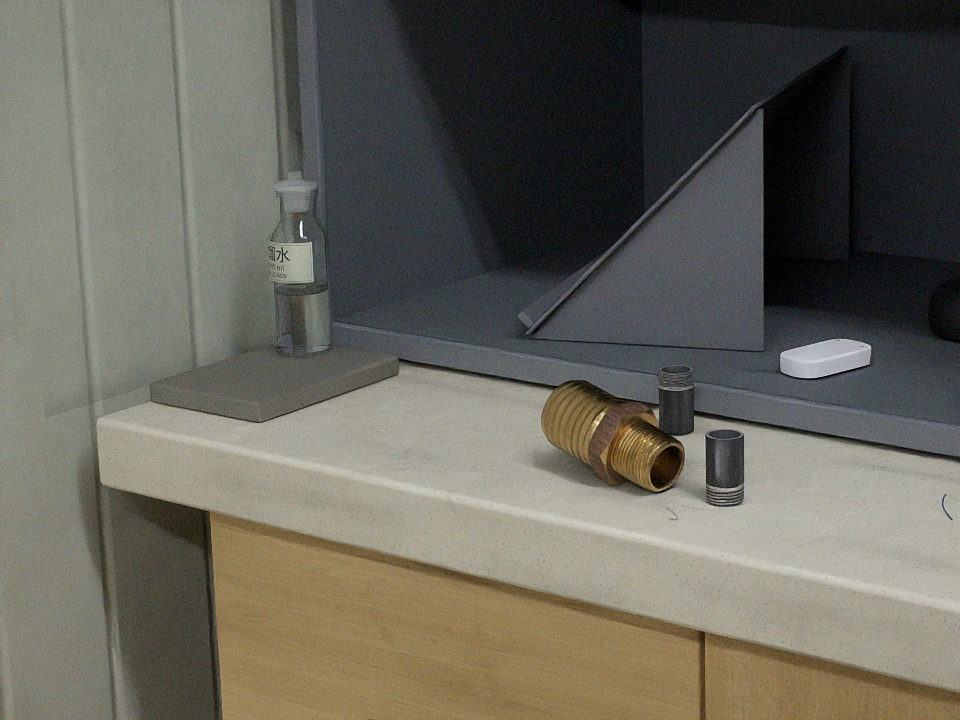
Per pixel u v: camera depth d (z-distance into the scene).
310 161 1.651
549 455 1.425
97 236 1.562
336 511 1.418
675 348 1.569
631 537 1.282
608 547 1.293
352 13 1.651
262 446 1.462
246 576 1.519
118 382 1.595
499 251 1.817
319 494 1.424
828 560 1.231
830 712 1.256
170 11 1.587
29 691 1.569
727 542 1.263
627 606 1.293
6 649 1.549
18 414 1.530
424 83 1.721
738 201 1.531
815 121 1.786
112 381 1.590
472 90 1.765
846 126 1.779
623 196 1.935
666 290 1.563
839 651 1.212
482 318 1.667
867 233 1.833
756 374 1.500
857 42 1.803
